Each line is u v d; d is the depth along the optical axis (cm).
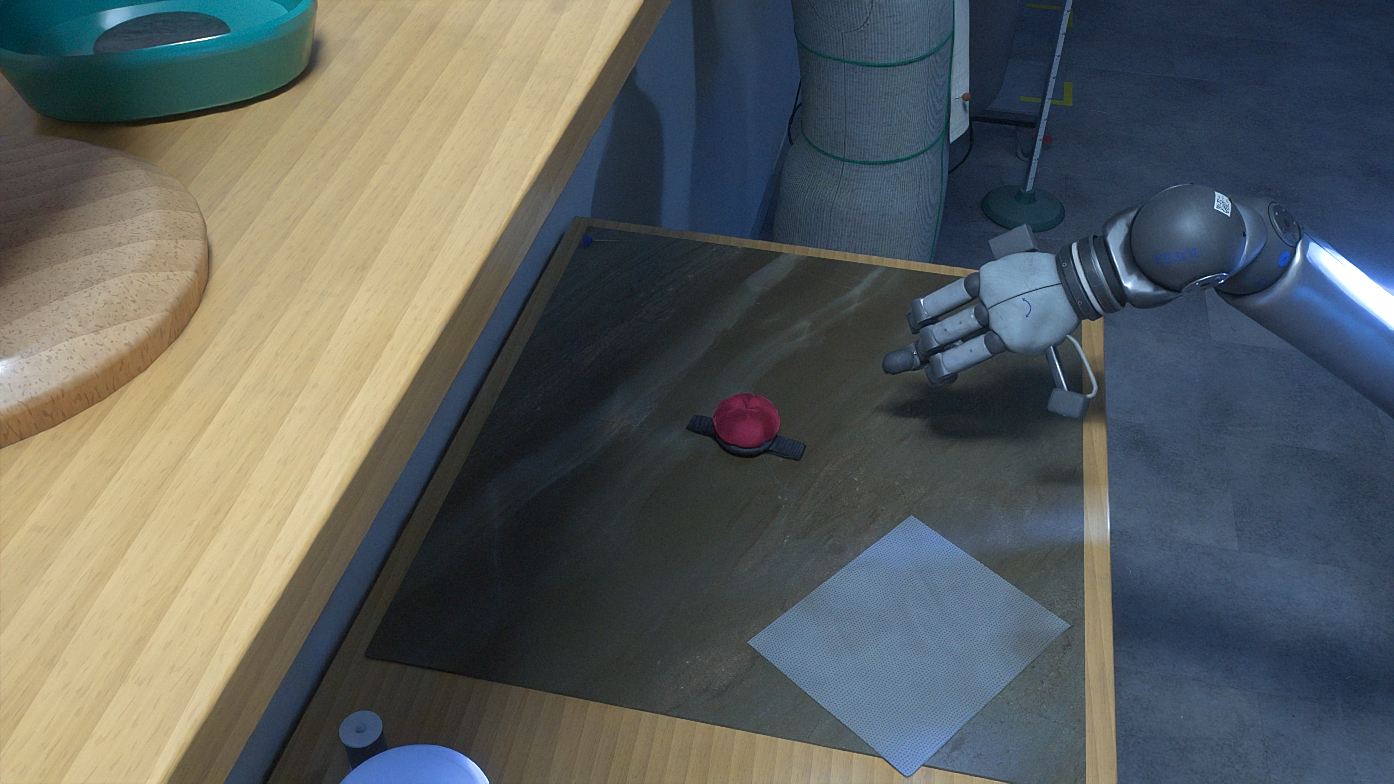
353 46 44.6
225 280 34.0
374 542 99.0
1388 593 213.6
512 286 122.8
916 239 152.0
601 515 102.2
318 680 92.6
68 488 28.1
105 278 30.9
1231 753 189.8
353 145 39.4
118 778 22.6
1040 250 289.5
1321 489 232.2
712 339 119.6
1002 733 87.1
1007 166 317.3
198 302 33.1
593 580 97.0
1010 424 111.0
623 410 111.8
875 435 109.7
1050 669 91.2
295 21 40.4
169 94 39.5
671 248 130.9
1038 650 92.3
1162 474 234.7
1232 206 87.1
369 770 76.3
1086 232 295.3
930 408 112.5
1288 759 189.1
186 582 26.1
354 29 45.6
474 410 112.1
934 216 154.3
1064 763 85.4
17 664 24.5
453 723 87.6
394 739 86.5
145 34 42.0
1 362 28.7
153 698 23.9
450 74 43.1
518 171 38.4
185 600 25.7
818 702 88.7
